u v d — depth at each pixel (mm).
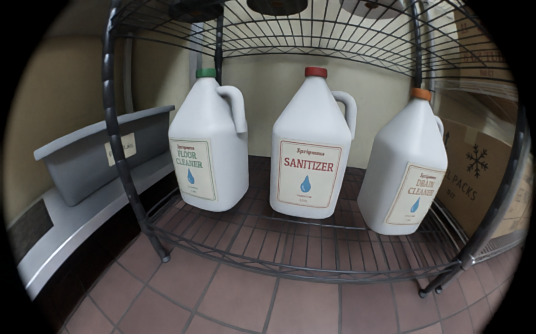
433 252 334
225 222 525
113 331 133
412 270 179
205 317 244
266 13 217
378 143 268
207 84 261
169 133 277
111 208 262
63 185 182
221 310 266
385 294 267
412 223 233
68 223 170
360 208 330
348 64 422
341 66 433
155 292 270
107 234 387
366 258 381
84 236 181
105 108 171
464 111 313
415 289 248
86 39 235
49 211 170
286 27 405
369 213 284
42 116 179
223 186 305
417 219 228
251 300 295
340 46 398
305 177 278
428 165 181
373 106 465
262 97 548
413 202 214
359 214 560
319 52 428
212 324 232
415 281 270
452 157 294
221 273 354
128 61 512
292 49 443
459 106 317
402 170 206
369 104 466
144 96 642
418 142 184
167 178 783
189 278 328
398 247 394
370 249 408
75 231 162
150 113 413
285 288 324
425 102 180
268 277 352
